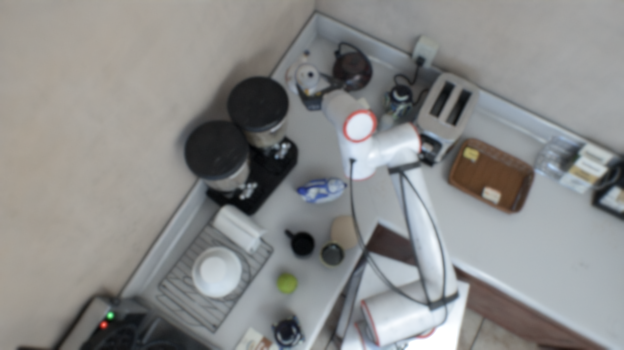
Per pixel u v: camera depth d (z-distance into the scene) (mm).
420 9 1348
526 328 1840
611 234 1433
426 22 1384
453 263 1436
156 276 1410
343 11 1558
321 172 1523
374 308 959
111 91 825
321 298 1380
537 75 1324
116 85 830
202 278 1243
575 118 1395
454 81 1476
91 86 769
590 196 1479
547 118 1470
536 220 1454
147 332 1333
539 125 1494
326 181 1420
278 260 1422
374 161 978
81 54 711
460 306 1545
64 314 1067
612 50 1103
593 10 1036
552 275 1392
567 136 1464
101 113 830
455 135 1357
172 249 1439
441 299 954
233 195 1326
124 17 759
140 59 857
